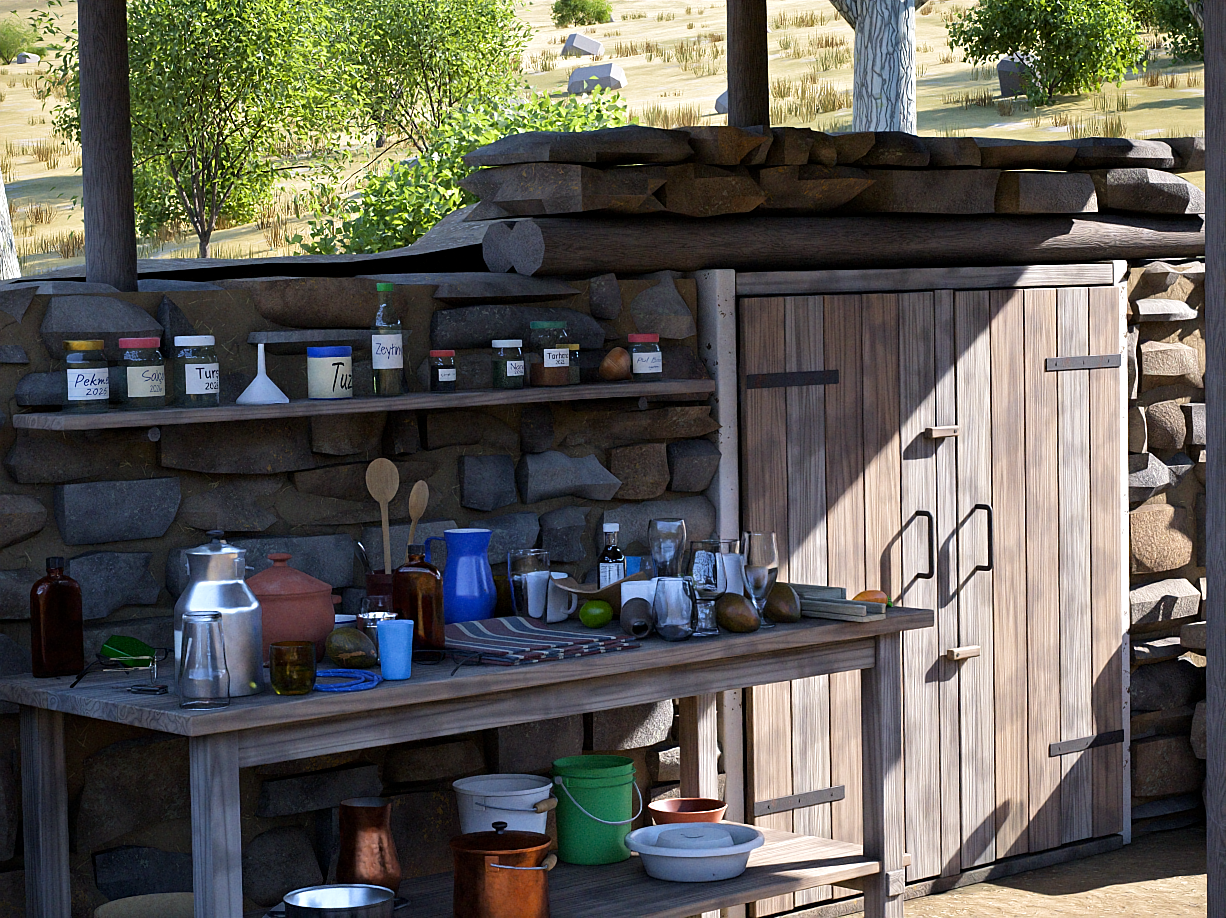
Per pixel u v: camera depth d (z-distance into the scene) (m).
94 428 5.105
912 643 6.853
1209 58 3.591
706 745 6.237
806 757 6.620
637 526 6.313
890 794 5.839
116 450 5.408
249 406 5.329
